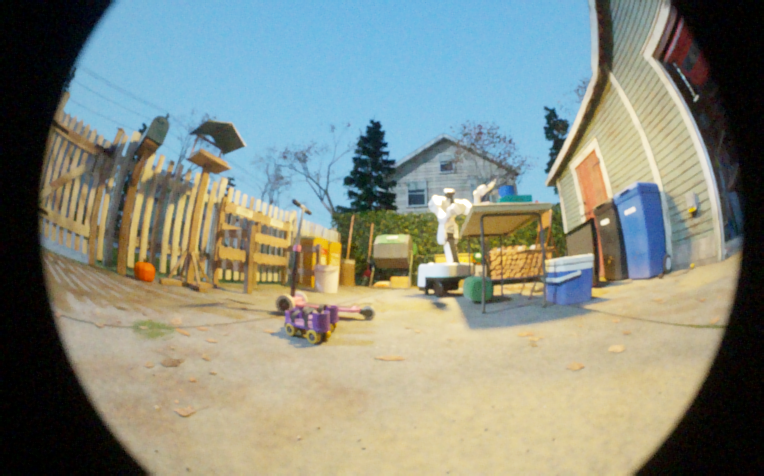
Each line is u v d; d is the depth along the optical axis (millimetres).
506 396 325
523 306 1361
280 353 556
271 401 291
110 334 153
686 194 635
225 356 422
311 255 3093
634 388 131
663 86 610
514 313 1176
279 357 524
